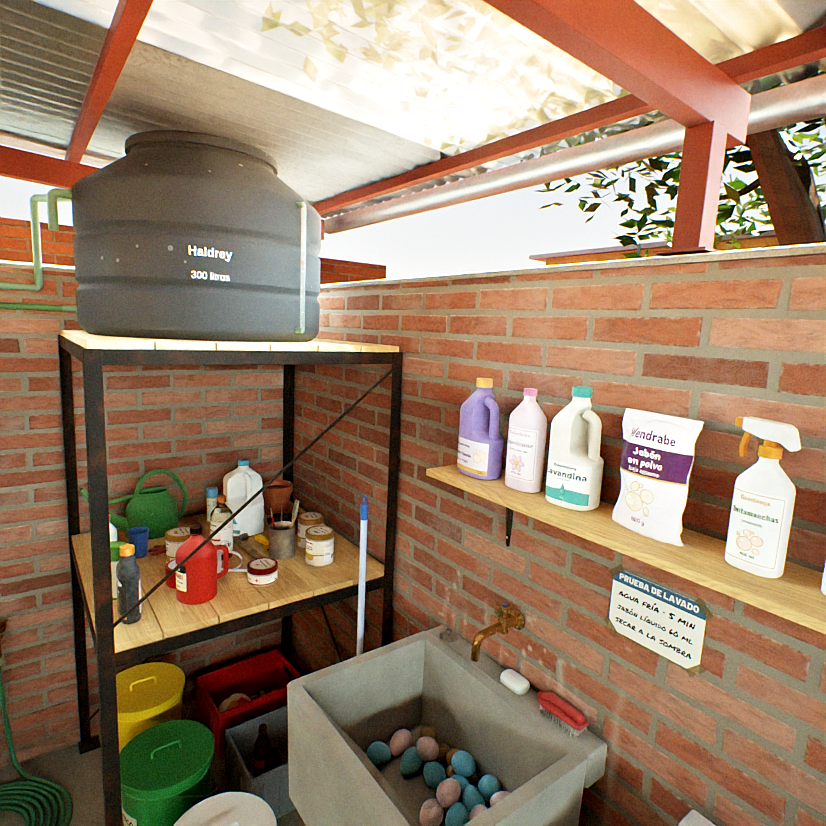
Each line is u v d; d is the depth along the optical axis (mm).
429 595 1839
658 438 1022
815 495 925
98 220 1530
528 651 1483
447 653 1613
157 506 2163
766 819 1018
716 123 1070
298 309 1758
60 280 2042
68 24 1183
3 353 1974
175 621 1590
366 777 1157
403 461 1921
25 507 2085
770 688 999
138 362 1386
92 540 1382
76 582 2215
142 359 1390
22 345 2003
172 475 2233
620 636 1249
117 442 2242
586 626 1324
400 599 1987
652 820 1209
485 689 1474
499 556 1555
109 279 1551
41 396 2061
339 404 2281
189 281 1533
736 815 1060
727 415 1033
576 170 1618
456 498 1699
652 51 923
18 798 2035
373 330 2037
